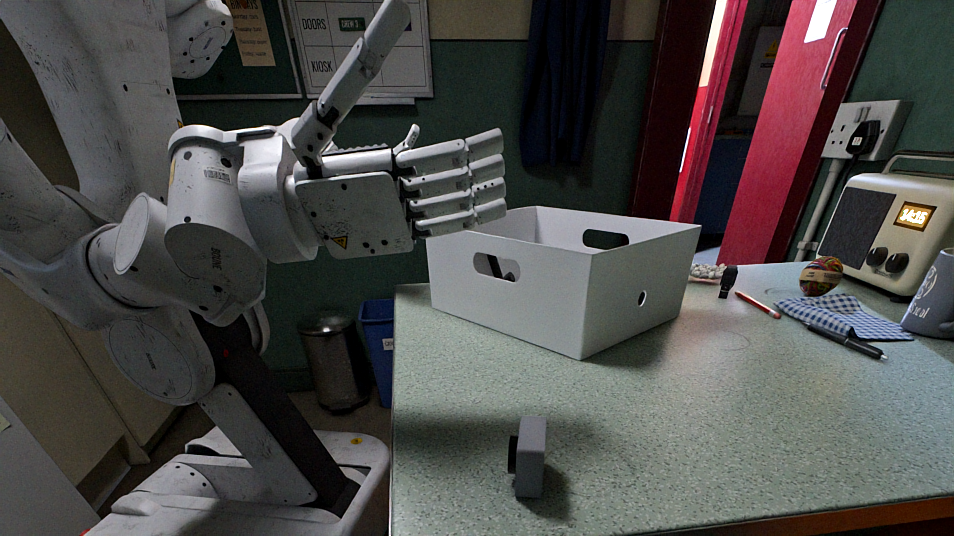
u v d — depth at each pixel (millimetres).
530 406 475
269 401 822
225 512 916
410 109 1583
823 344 596
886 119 821
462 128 1639
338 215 373
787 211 1082
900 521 366
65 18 461
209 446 1069
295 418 877
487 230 739
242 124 1540
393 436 435
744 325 656
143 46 532
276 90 1490
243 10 1366
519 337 622
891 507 351
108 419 1528
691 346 597
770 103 2818
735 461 392
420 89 1545
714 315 692
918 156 706
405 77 1519
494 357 577
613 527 330
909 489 359
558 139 1612
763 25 4034
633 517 338
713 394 490
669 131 1671
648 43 1569
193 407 2070
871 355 558
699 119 3605
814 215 1001
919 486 362
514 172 1751
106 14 486
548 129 1630
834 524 354
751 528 340
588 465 391
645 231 668
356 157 343
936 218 646
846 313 678
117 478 1627
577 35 1442
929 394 483
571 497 358
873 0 839
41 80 512
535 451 327
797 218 1058
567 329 555
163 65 562
